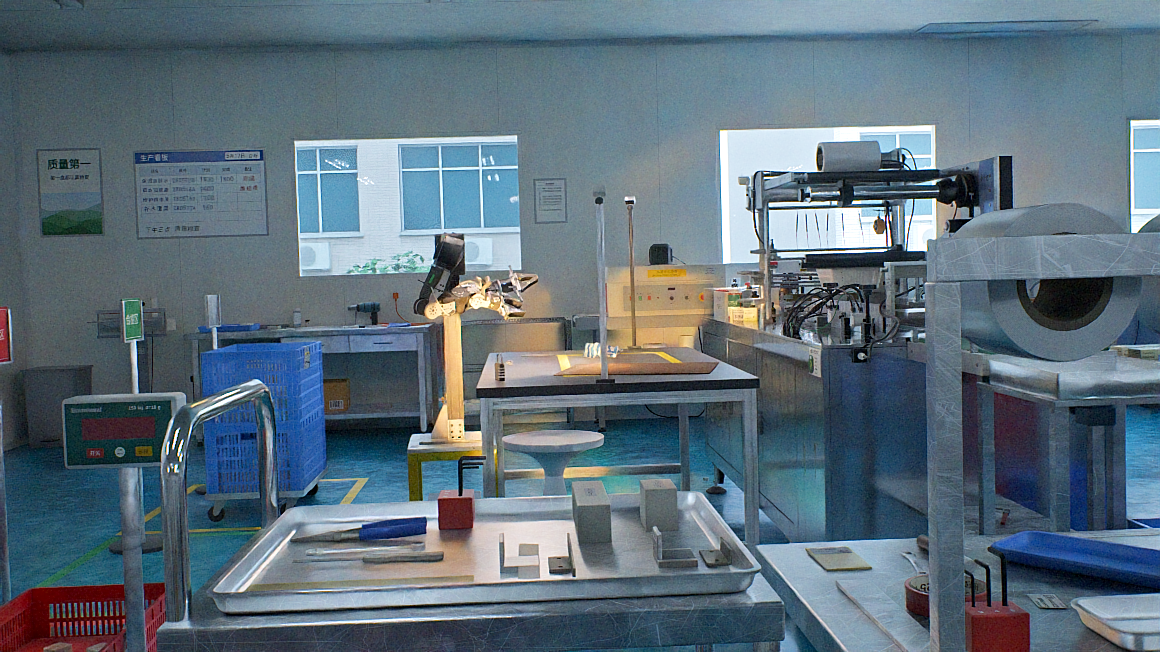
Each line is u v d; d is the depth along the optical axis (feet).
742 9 23.501
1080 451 10.772
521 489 18.301
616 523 4.624
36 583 13.387
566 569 3.891
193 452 23.364
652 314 24.372
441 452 13.000
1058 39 26.783
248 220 26.022
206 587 3.889
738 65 26.437
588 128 26.331
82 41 24.664
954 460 3.321
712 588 3.609
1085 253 3.312
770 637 3.527
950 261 3.294
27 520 17.032
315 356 17.875
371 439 24.467
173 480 3.480
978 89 26.742
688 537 4.347
